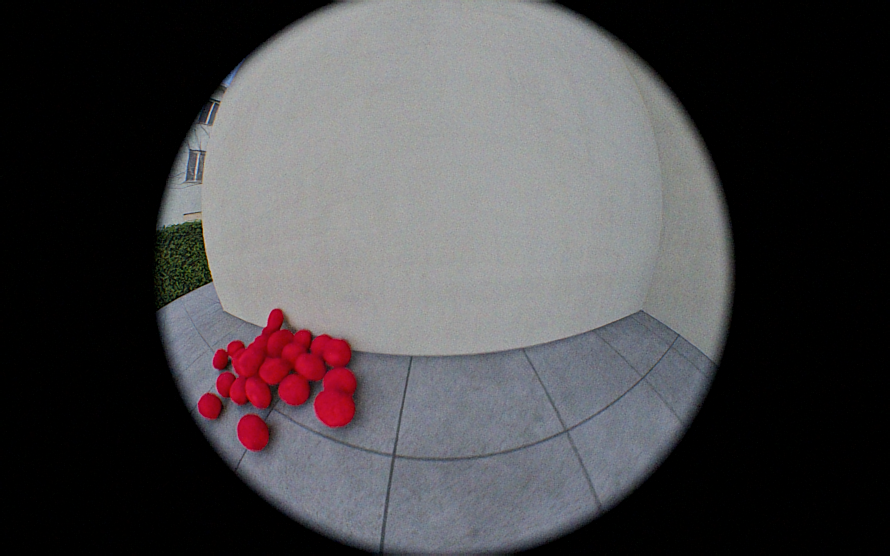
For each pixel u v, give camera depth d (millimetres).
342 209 343
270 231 343
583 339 456
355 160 304
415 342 472
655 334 293
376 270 396
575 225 360
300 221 343
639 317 446
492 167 320
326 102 224
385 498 80
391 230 365
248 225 324
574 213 349
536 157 305
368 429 228
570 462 103
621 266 404
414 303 427
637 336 346
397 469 148
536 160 308
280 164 274
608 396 206
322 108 230
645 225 342
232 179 237
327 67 156
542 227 365
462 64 204
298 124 235
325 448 148
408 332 459
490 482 118
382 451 183
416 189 336
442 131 289
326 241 367
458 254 386
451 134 292
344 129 269
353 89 220
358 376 381
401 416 277
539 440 182
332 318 446
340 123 260
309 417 206
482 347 485
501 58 184
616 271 410
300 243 364
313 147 275
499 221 361
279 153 259
